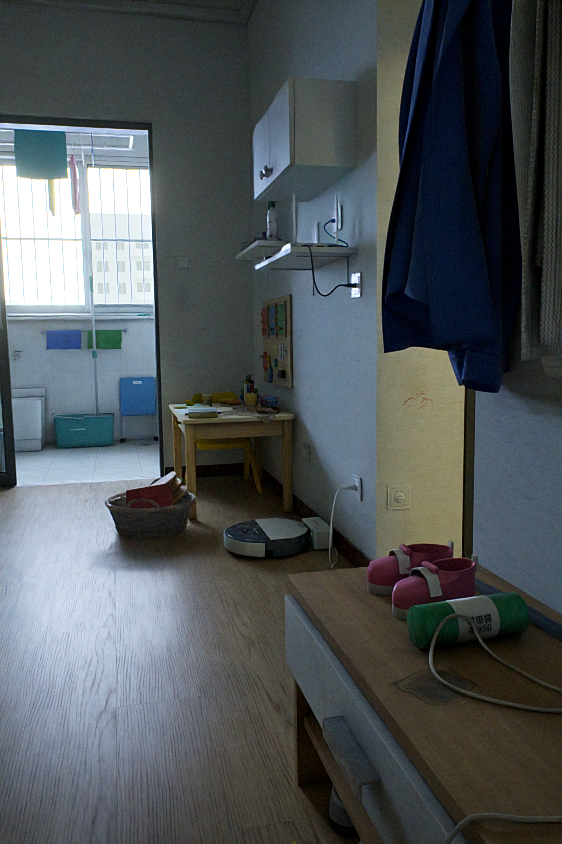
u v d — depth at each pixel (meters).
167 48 3.879
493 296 0.990
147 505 2.887
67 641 1.916
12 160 5.467
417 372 2.270
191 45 3.907
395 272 1.056
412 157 1.040
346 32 2.376
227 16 3.882
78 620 2.060
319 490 2.936
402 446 2.288
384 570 1.049
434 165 0.974
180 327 4.070
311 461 3.038
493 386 0.997
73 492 3.825
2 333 3.898
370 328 2.273
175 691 1.633
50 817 1.206
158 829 1.172
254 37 3.800
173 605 2.164
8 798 1.258
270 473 3.875
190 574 2.449
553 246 0.745
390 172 2.173
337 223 2.415
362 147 2.274
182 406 3.656
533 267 0.781
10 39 3.692
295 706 1.164
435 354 2.278
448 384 2.301
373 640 0.896
